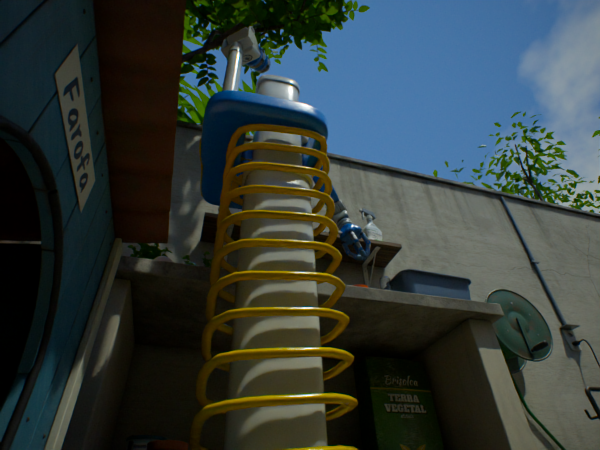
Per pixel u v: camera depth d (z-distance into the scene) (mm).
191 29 2524
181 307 1197
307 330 684
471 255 2294
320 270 1884
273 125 956
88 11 401
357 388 1413
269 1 1825
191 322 1281
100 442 986
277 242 730
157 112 562
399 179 2553
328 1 2079
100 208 588
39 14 302
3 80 269
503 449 1108
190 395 1358
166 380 1365
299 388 613
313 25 1937
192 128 2244
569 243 2701
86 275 572
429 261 2153
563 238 2718
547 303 2233
